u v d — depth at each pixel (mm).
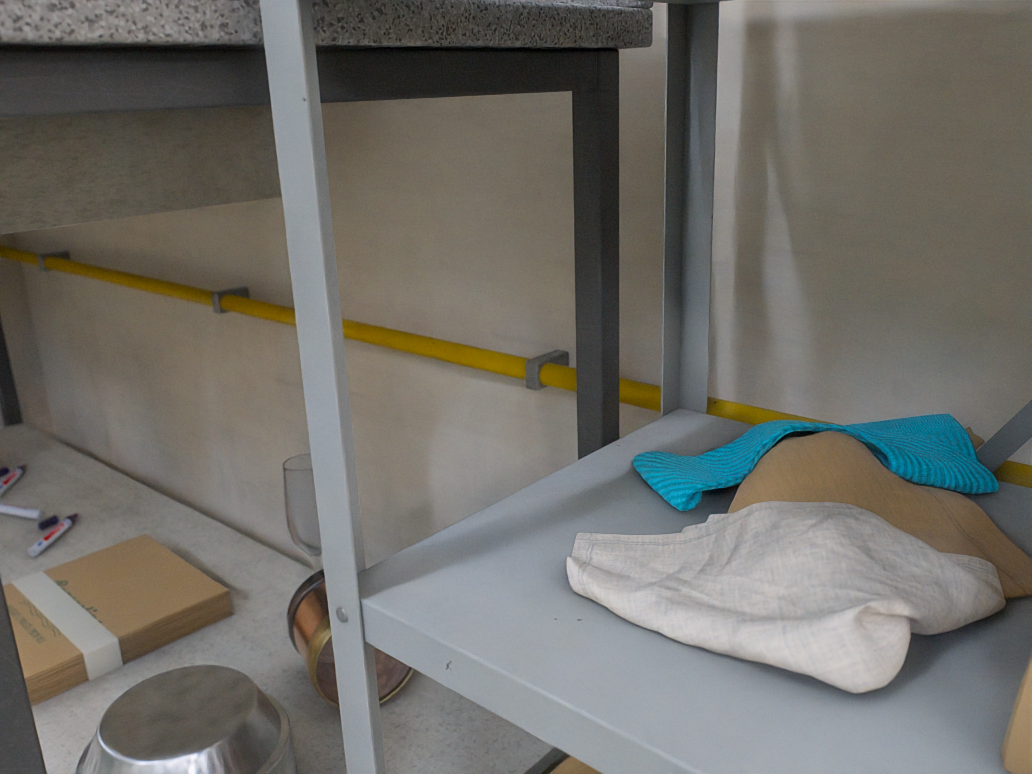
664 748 410
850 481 592
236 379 1492
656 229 889
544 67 696
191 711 815
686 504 633
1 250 1887
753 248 826
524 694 461
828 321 797
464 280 1083
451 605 530
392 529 1310
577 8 681
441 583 554
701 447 743
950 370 739
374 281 1194
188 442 1663
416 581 557
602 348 820
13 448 1800
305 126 456
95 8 426
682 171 770
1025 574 529
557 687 454
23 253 1821
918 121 707
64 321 1893
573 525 620
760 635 455
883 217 743
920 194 720
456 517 1207
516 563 573
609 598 513
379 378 1240
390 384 1227
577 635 497
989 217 692
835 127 750
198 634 1155
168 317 1591
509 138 982
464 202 1050
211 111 936
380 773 621
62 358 1951
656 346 924
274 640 1137
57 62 437
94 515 1497
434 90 618
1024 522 601
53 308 1914
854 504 580
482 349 1033
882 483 592
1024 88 655
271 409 1444
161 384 1675
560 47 692
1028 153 664
